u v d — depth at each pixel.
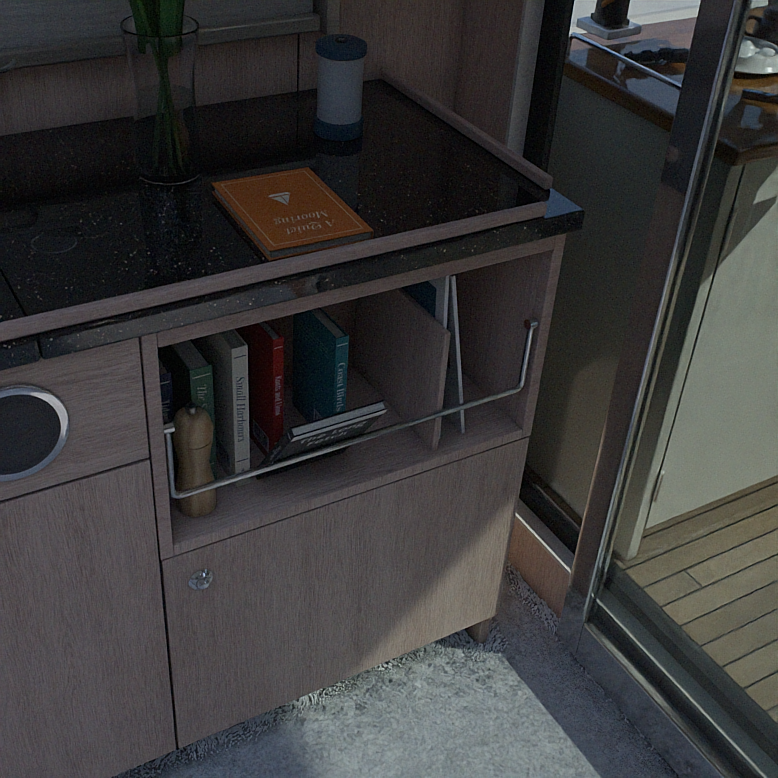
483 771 1.696
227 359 1.345
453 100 1.832
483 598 1.790
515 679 1.846
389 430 1.457
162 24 1.268
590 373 2.036
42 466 1.183
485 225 1.313
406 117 1.600
